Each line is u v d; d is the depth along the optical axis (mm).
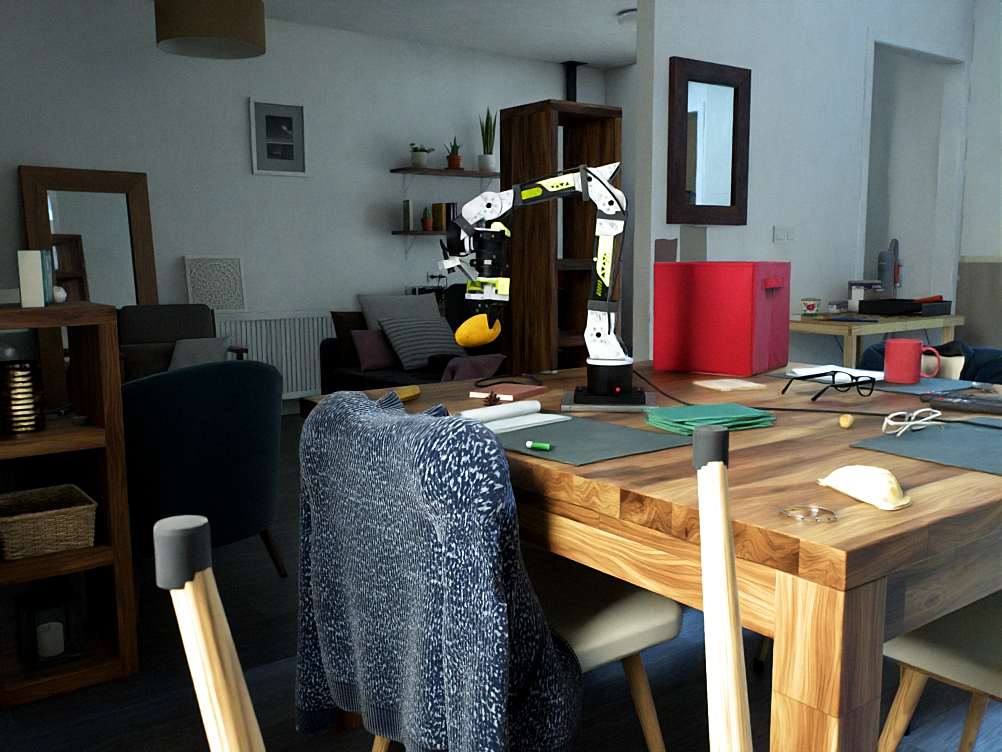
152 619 2738
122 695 2267
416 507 1308
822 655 1002
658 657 2459
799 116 4436
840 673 988
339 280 6370
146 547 2674
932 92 5464
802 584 1015
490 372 4095
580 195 4019
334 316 5123
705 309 2339
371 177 6432
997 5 5182
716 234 4169
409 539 1344
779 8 4263
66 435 2219
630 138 7458
